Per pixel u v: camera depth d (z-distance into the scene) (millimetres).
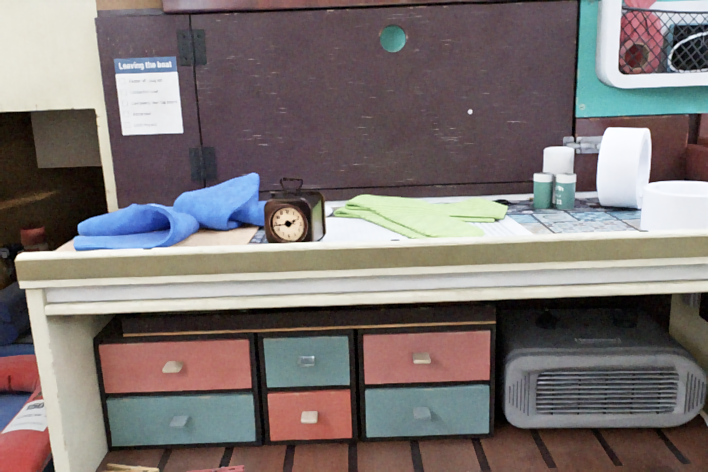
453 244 711
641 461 834
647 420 886
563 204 903
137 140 998
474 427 891
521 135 997
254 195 907
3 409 1146
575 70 991
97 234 814
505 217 875
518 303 1071
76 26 972
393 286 740
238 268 716
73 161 1557
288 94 981
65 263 714
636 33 954
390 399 880
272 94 981
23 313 1453
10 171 2079
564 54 969
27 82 991
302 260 714
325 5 945
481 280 738
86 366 843
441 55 968
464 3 966
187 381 873
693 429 902
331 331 858
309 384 874
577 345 898
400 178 1012
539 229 806
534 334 940
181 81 977
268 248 713
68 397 788
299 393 878
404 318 854
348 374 871
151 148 1001
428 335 858
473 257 714
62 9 966
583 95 992
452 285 740
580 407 903
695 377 867
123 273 717
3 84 992
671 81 943
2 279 1865
